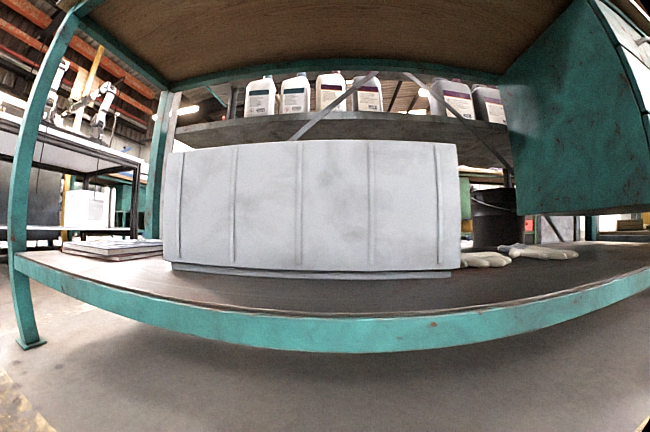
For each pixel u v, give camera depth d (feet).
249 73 2.297
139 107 15.720
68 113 3.441
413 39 1.829
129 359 1.081
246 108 2.762
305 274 0.935
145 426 0.615
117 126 14.962
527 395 0.712
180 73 2.279
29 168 0.861
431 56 2.038
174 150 16.874
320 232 0.910
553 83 1.184
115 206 7.677
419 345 0.527
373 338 0.539
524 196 1.799
